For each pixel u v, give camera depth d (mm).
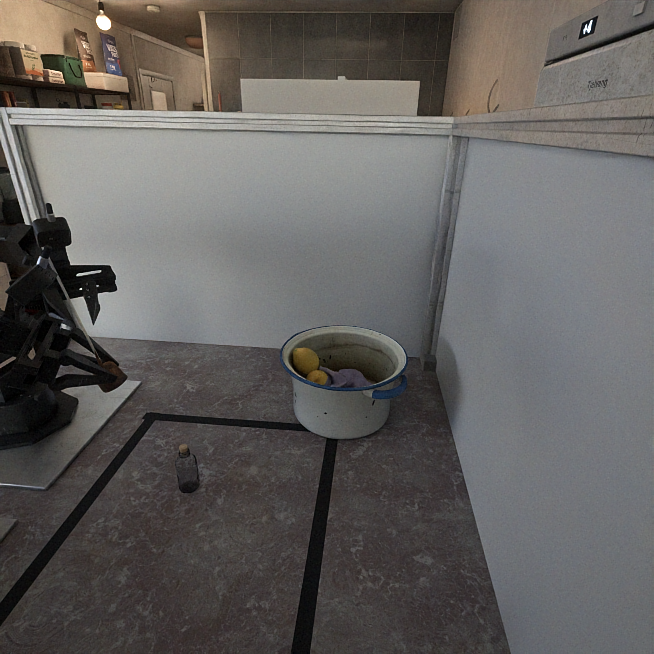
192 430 964
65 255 701
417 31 3711
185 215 1166
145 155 1106
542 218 547
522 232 614
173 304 1291
